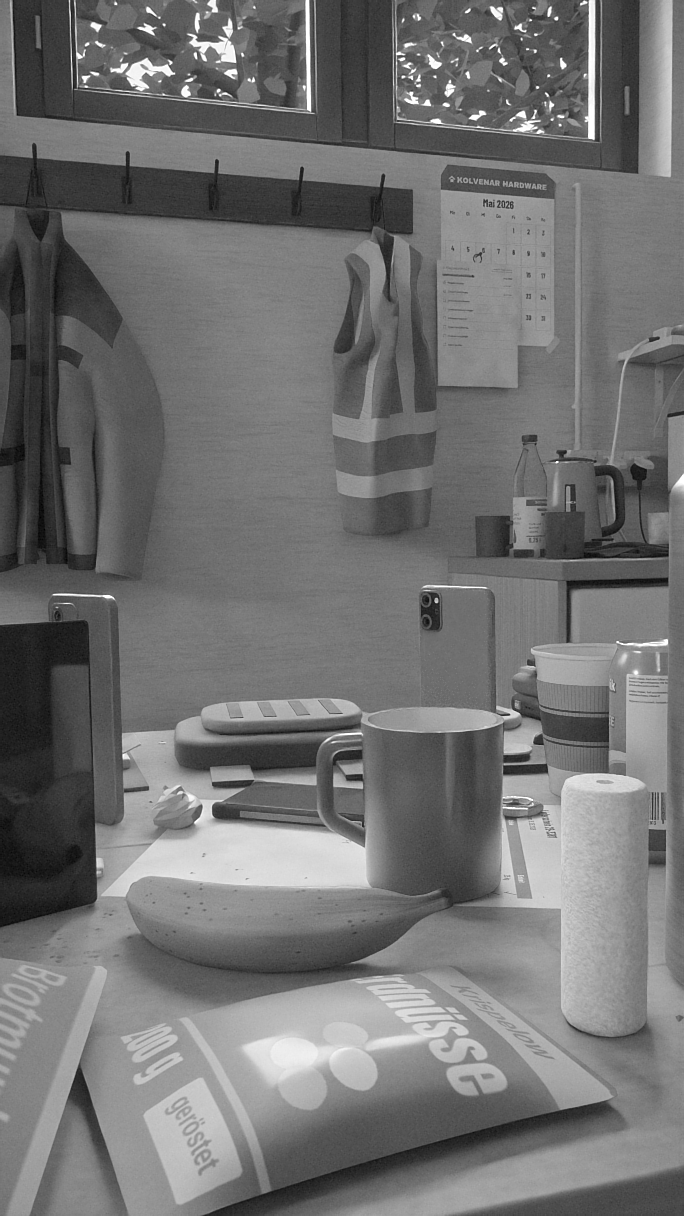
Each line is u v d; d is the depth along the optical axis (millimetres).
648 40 2636
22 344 2064
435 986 415
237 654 2343
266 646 2360
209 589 2315
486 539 2332
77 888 549
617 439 2569
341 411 2316
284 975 461
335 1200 304
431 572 2458
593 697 739
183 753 873
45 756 534
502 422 2482
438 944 494
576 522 2024
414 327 2317
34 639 527
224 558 2320
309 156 2310
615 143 2656
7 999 369
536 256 2473
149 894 492
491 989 444
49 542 2062
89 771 550
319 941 451
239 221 2269
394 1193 307
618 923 394
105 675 697
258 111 2401
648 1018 415
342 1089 329
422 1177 314
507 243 2451
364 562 2411
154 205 2208
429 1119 326
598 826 393
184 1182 298
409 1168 319
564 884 408
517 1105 337
